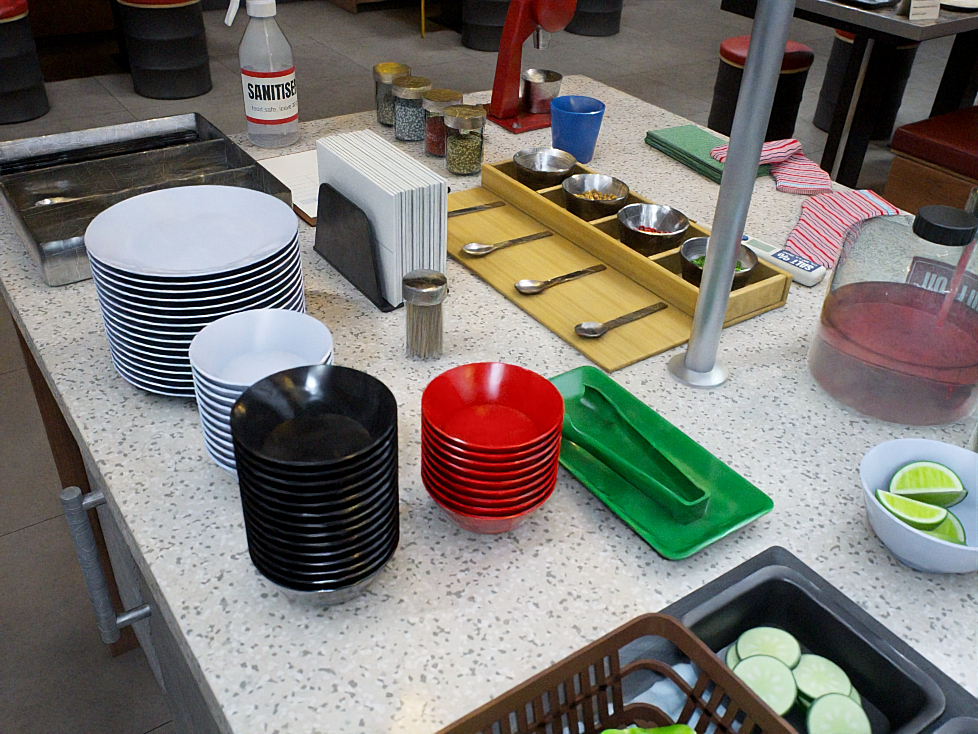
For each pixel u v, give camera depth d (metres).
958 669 0.583
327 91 4.259
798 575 0.646
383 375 0.823
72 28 4.617
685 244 0.957
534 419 0.658
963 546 0.595
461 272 0.989
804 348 0.891
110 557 1.454
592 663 0.555
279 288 0.760
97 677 1.596
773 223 1.126
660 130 1.335
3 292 0.962
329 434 0.574
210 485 0.694
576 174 1.170
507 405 0.673
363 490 0.545
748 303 0.920
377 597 0.610
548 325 0.897
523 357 0.857
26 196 1.055
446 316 0.912
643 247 0.989
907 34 2.699
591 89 1.537
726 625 0.632
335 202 0.926
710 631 0.622
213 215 0.806
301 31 5.087
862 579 0.643
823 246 1.061
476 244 1.020
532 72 1.417
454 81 4.467
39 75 3.784
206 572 0.622
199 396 0.648
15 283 0.929
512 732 0.576
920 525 0.648
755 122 0.701
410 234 0.883
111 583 1.544
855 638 0.609
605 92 1.527
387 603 0.606
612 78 4.616
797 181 1.222
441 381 0.656
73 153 1.127
